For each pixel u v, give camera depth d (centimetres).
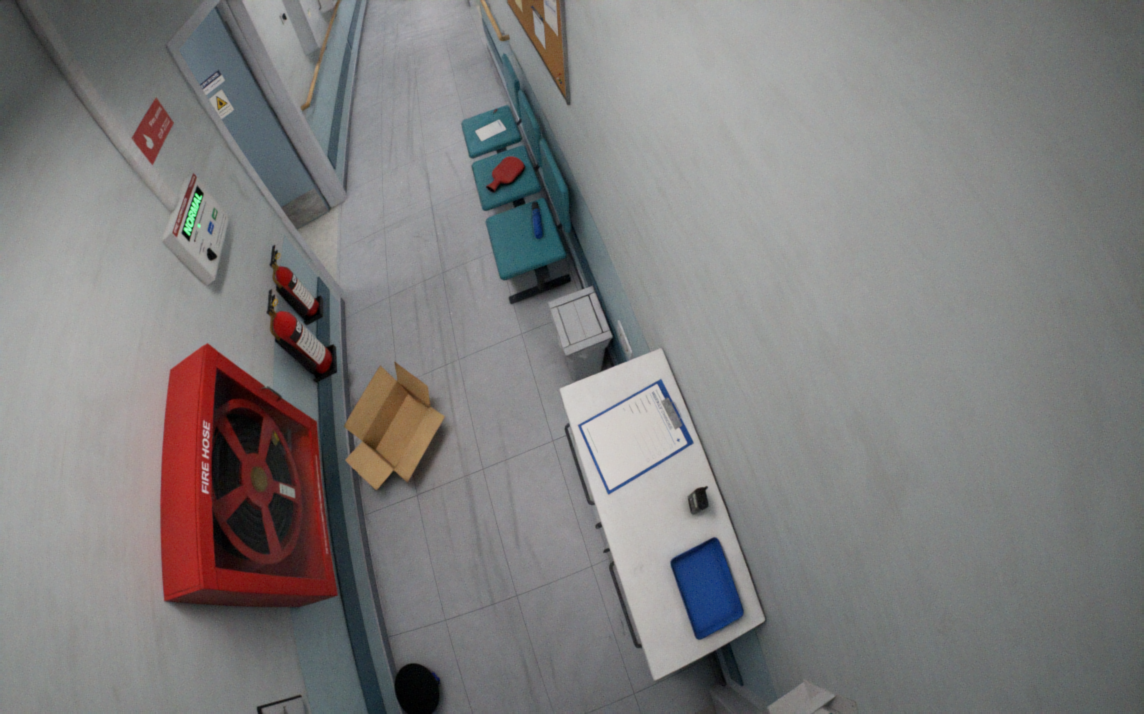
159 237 93.4
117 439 66.2
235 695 82.4
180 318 103.9
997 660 30.5
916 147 31.8
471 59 392.3
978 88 21.5
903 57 28.2
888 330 45.4
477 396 247.7
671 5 65.1
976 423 33.5
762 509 100.5
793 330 68.1
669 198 101.7
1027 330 24.5
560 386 248.5
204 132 121.3
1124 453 14.3
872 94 34.6
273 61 190.5
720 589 115.2
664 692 187.5
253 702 88.6
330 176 290.7
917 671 47.6
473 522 221.7
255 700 90.0
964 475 36.4
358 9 449.5
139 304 82.1
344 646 156.0
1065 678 18.9
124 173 72.2
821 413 66.1
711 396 115.5
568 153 193.8
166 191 93.9
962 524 37.4
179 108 100.8
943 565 41.4
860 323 50.7
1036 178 19.1
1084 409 18.8
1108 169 11.4
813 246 55.9
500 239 233.2
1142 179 8.4
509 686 190.4
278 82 203.3
